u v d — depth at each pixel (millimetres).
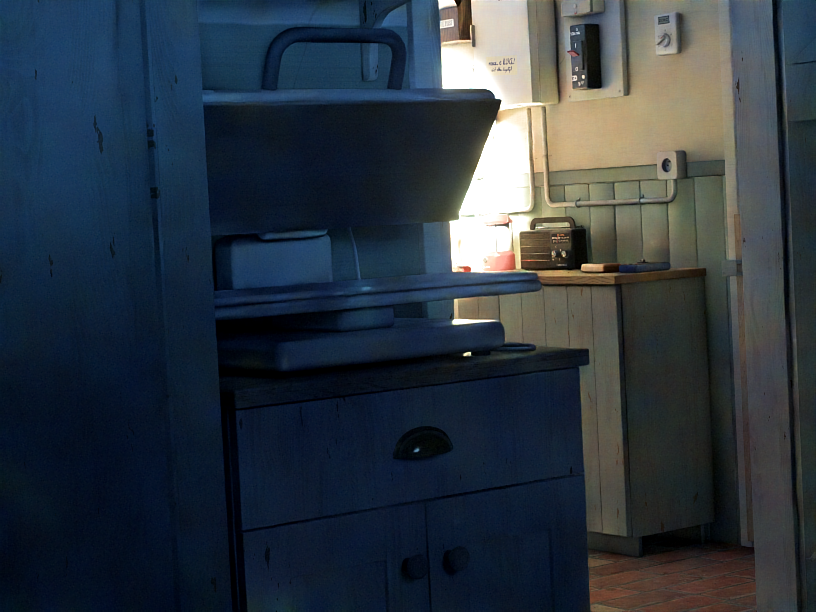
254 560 2475
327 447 2542
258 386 2467
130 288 2339
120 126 2328
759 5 3786
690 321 5465
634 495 5339
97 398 2313
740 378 5415
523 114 6108
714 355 5506
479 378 2683
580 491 2818
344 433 2559
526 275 2828
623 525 5335
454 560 2637
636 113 5698
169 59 2367
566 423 2800
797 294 3721
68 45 2284
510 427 2735
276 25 3012
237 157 2660
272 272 2850
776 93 3754
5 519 2242
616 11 5690
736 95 3853
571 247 5816
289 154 2711
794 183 3706
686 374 5457
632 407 5330
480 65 6068
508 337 5673
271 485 2489
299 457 2515
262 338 2645
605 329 5334
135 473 2346
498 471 2722
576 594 2816
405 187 2884
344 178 2801
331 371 2637
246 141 2652
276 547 2495
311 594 2539
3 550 2241
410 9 3159
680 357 5442
